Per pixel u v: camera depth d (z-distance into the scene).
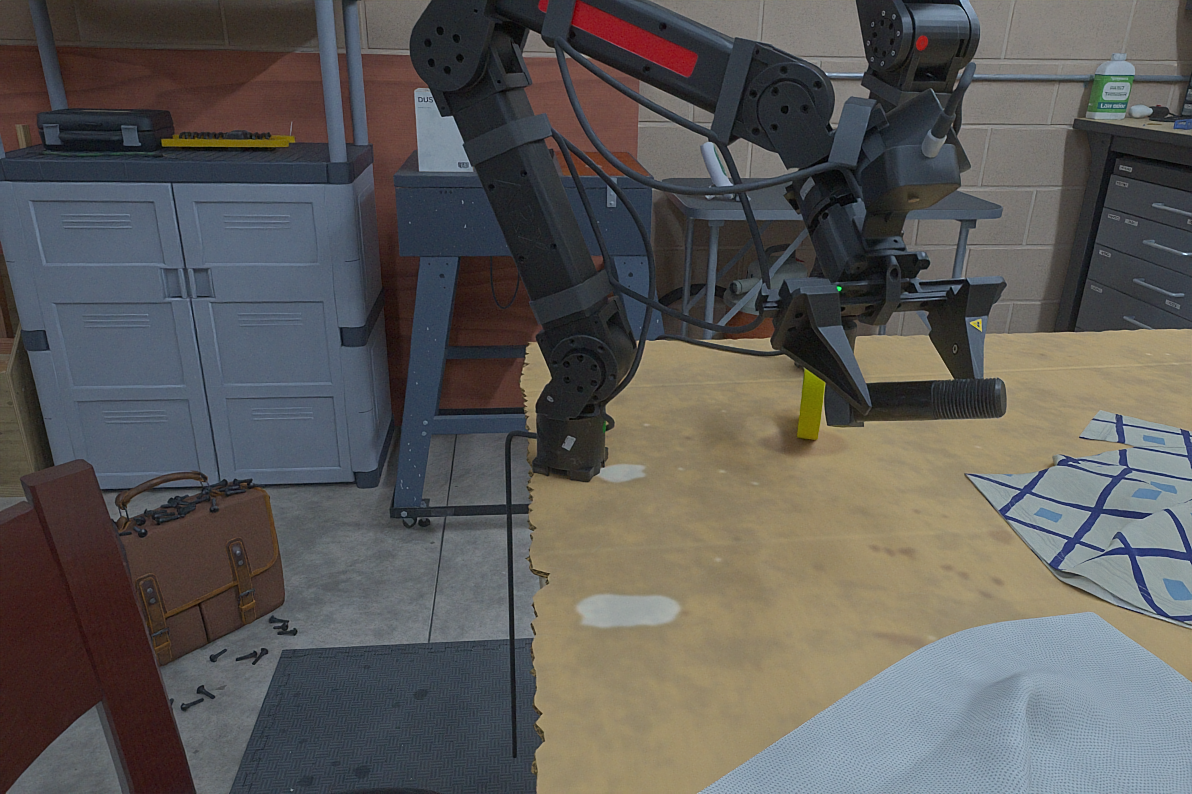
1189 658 0.565
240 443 2.612
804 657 0.558
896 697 0.524
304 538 2.427
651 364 1.049
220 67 2.671
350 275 2.451
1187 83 2.996
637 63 0.634
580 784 0.460
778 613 0.599
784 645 0.568
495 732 1.756
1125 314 2.784
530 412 0.911
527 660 1.958
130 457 2.596
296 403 2.582
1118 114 2.901
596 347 0.718
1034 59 2.920
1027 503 0.745
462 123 0.687
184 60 2.655
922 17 0.796
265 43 2.681
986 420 0.912
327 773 1.653
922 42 0.798
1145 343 1.156
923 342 1.144
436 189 2.177
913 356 1.093
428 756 1.695
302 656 1.960
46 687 0.677
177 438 2.588
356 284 2.469
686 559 0.659
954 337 0.592
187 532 1.898
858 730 0.498
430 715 1.796
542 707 0.511
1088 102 2.987
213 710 1.813
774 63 0.607
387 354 3.034
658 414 0.911
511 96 0.682
